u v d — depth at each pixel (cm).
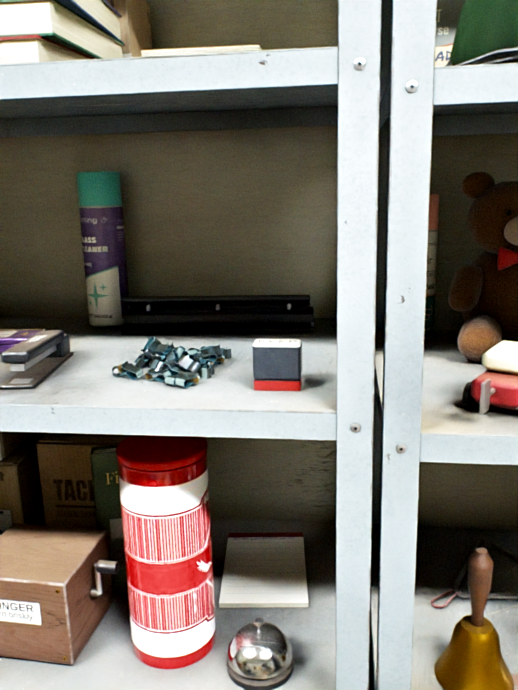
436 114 94.7
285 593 94.5
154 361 77.6
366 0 54.1
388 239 58.5
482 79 54.6
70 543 88.0
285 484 117.0
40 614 80.7
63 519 109.2
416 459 63.2
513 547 106.0
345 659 69.6
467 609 91.1
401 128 56.1
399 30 54.3
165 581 78.2
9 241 112.8
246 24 99.4
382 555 66.1
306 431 64.2
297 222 105.6
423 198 57.3
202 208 107.0
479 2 66.4
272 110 99.7
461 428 63.6
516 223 82.9
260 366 69.4
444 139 99.7
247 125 100.7
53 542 88.3
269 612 91.5
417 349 60.6
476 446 62.3
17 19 64.3
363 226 58.5
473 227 87.3
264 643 78.5
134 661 82.7
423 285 59.1
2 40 64.6
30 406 67.6
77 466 106.5
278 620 89.8
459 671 76.1
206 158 105.0
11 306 115.7
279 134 102.7
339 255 59.4
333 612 91.2
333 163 102.6
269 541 108.2
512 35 62.5
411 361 60.9
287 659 78.8
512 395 63.9
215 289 110.1
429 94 55.2
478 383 65.9
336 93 84.4
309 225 105.4
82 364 82.4
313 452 114.8
